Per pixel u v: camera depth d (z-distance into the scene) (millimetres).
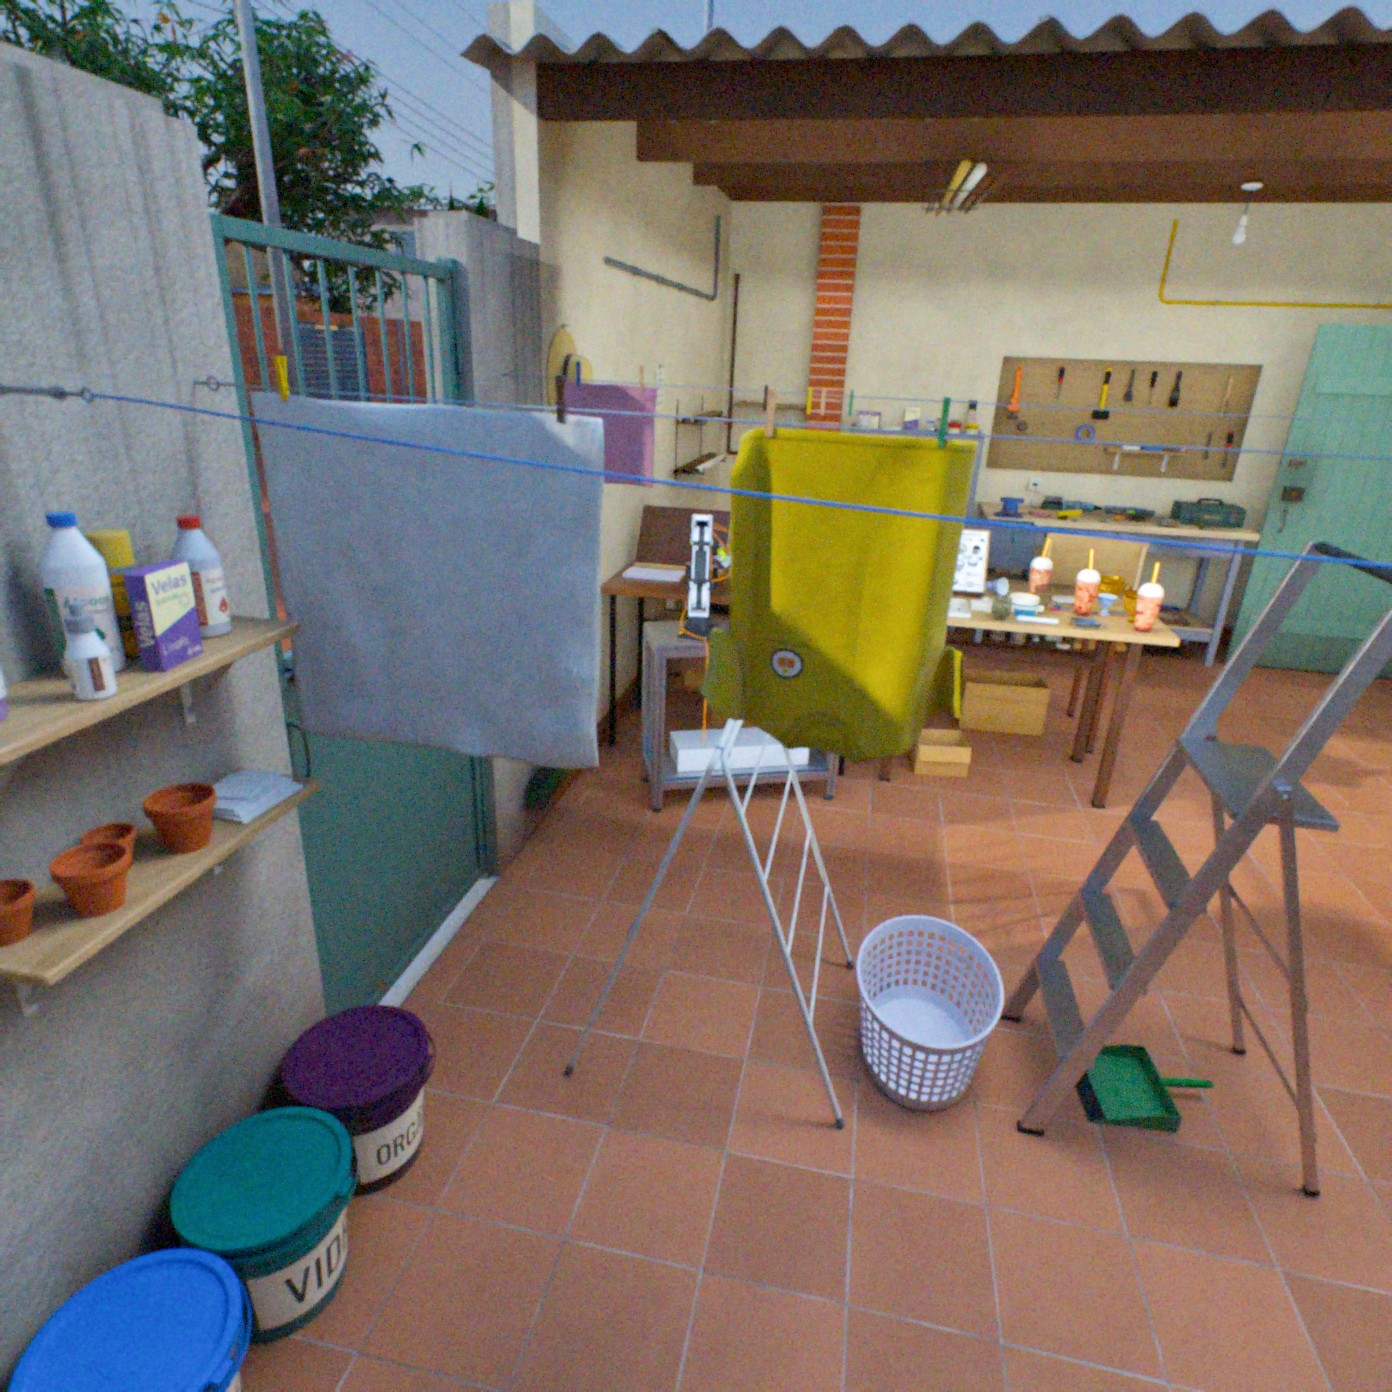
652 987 2629
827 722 1503
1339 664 5654
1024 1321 1760
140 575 1273
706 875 3205
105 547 1308
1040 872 3316
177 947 1633
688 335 5103
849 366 6110
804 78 2592
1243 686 5401
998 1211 1983
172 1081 1661
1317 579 5508
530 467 1454
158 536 1484
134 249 1381
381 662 1651
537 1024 2468
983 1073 2364
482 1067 2314
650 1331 1712
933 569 1364
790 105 2622
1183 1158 2139
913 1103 2227
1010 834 3576
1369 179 4222
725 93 2646
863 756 1493
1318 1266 1899
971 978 2482
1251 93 2397
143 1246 1640
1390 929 3068
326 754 2105
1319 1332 1770
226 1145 1735
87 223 1299
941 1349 1704
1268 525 5458
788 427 6335
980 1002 2422
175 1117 1681
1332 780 4185
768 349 6179
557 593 1516
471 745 1666
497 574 1535
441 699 1645
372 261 2052
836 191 5691
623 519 4200
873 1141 2144
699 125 3700
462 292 2457
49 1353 1380
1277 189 5228
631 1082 2285
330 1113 1825
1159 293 5578
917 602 1381
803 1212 1960
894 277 5862
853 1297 1789
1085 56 2441
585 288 3354
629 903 3024
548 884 3112
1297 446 5280
